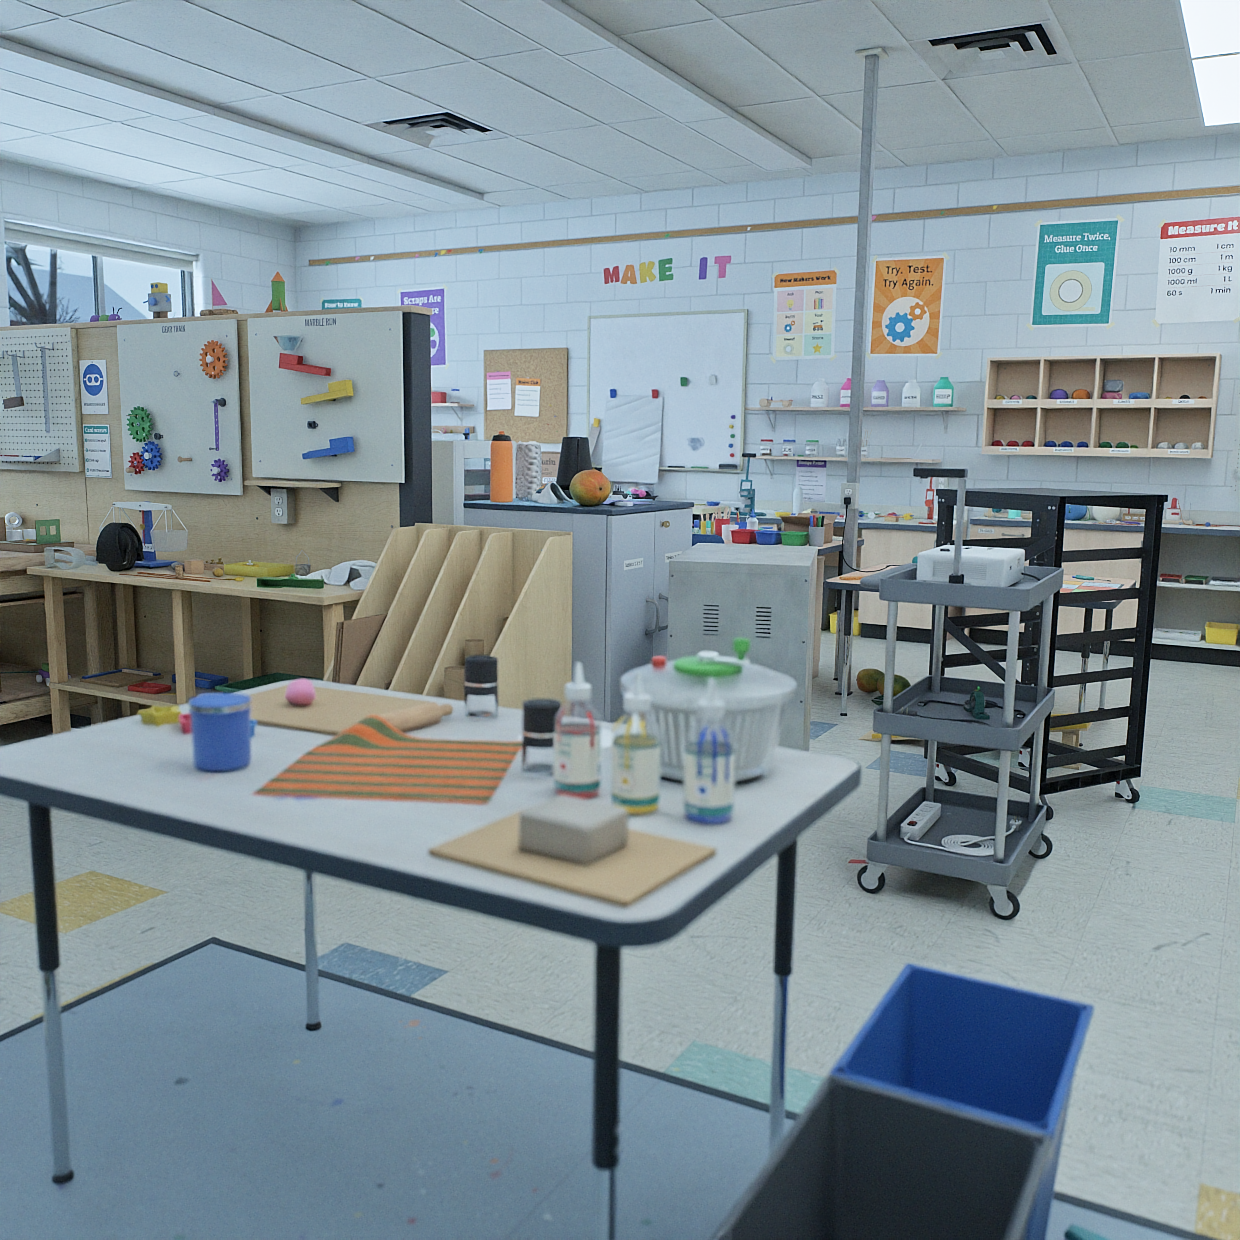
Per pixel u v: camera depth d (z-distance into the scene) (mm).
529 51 5228
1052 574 3142
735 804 1598
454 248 8984
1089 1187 1903
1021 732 2902
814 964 2703
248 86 5829
